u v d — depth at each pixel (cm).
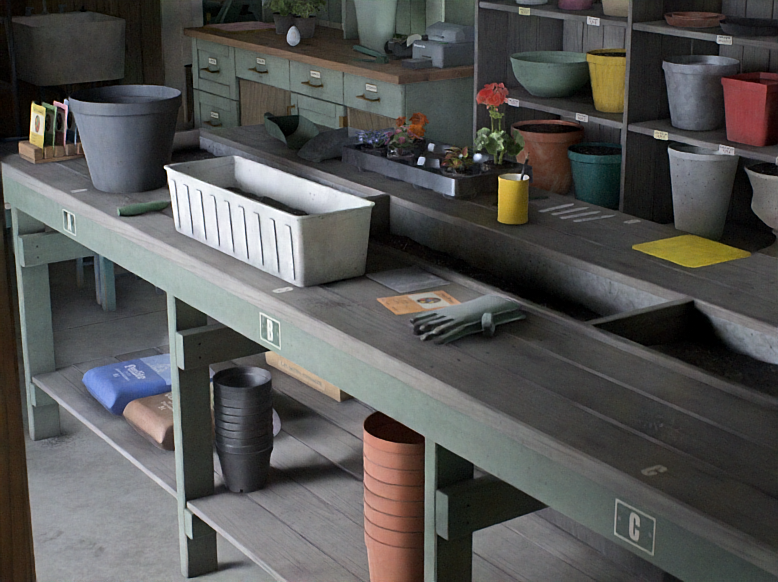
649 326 281.9
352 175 400.9
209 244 329.8
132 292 597.0
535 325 275.7
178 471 356.3
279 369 446.3
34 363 441.3
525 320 278.6
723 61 481.5
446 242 356.2
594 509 219.5
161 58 883.8
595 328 270.2
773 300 290.4
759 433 224.9
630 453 217.7
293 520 347.1
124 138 373.9
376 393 267.4
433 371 251.9
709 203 475.9
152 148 378.4
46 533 388.2
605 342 266.6
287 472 373.6
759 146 446.9
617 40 541.5
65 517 397.4
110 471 426.5
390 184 390.2
